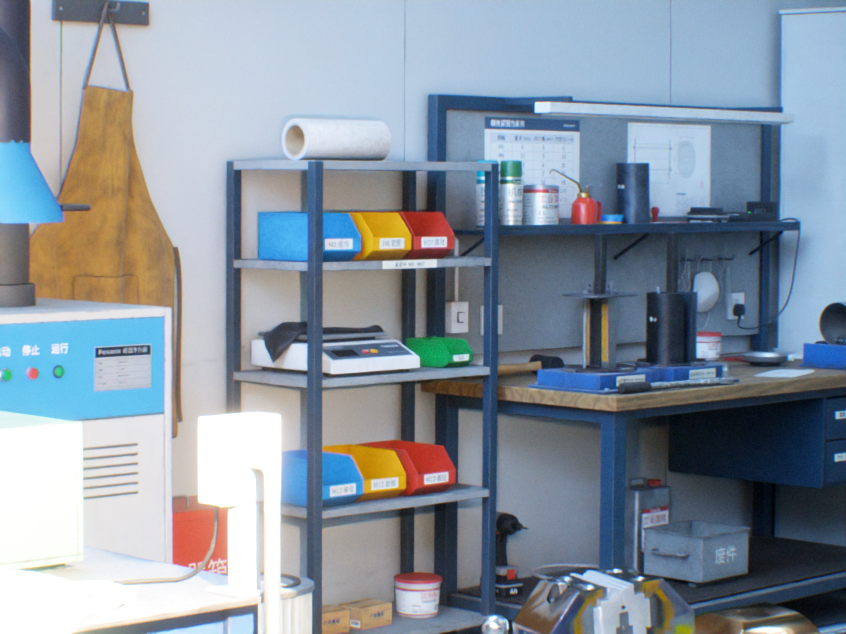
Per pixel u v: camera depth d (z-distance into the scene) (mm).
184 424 5915
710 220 7148
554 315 6843
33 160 4792
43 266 5549
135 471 5060
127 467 5043
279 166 5803
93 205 5619
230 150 5980
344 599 6346
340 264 5779
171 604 2745
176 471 5904
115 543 5029
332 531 6301
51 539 2944
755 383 6385
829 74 7442
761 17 7565
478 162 6116
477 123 6572
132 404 5045
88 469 4965
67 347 4913
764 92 7593
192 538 5465
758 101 7572
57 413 4902
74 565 3015
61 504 2953
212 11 5914
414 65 6438
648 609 4593
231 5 5958
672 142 7198
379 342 6010
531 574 6887
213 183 5945
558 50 6860
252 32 6013
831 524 7505
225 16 5945
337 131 5895
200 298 5933
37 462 2923
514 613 6308
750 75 7535
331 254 5803
